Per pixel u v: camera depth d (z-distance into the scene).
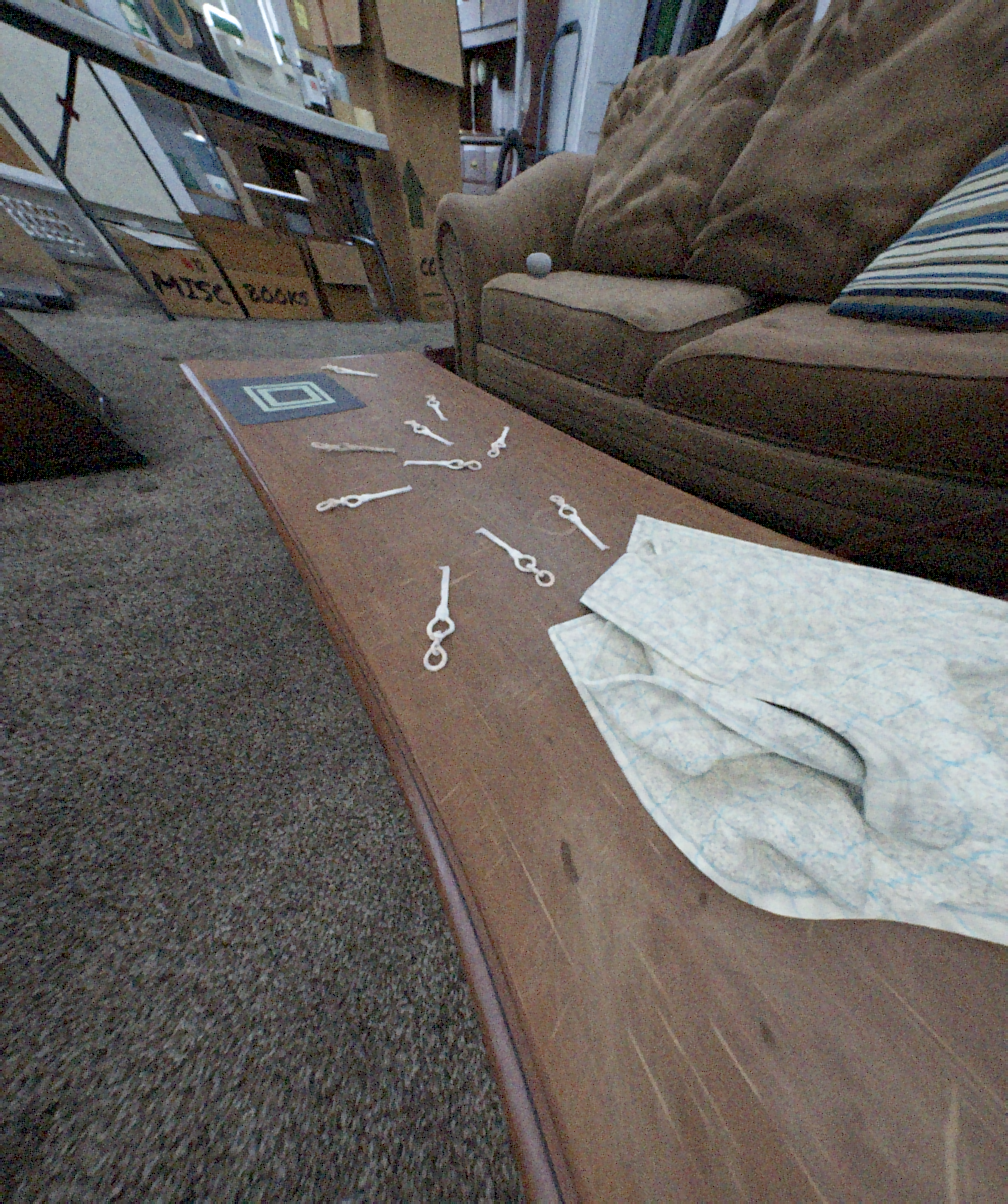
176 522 0.907
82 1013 0.407
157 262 2.003
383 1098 0.372
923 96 0.877
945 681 0.225
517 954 0.165
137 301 2.164
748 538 0.390
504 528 0.385
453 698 0.240
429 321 2.797
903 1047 0.168
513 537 0.374
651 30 2.664
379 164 2.359
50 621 0.691
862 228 0.921
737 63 1.070
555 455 0.523
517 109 1.532
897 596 0.289
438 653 0.258
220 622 0.696
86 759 0.539
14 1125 0.385
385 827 0.481
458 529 0.380
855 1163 0.153
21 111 3.092
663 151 1.156
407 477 0.454
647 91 1.227
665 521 0.409
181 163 3.621
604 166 1.303
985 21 0.847
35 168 2.442
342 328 2.419
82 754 0.546
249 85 1.855
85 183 3.284
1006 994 0.182
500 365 1.370
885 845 0.190
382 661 0.258
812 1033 0.165
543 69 2.923
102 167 3.287
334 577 0.318
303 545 0.347
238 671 0.625
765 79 1.047
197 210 3.735
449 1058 0.380
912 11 0.898
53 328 1.697
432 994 0.399
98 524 0.882
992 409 0.623
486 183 3.275
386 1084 0.375
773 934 0.178
